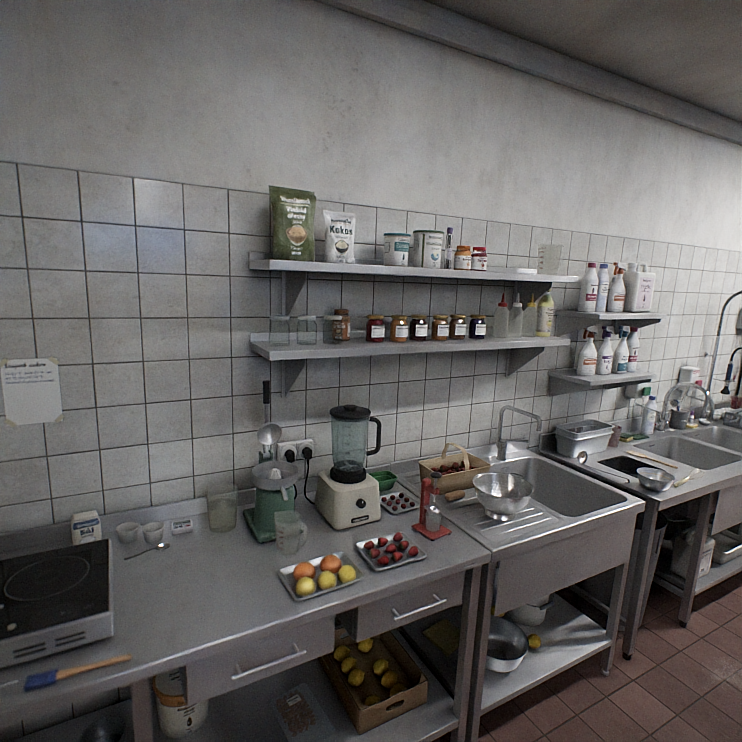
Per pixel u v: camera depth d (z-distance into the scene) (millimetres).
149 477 1703
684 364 3294
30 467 1518
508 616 2317
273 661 1307
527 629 2236
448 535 1719
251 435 1858
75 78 1387
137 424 1648
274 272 1777
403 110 1909
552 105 2279
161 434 1693
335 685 1849
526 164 2272
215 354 1730
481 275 1941
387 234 1827
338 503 1703
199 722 1682
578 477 2303
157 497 1729
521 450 2615
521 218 2322
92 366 1548
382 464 2196
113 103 1443
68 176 1419
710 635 2523
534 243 2388
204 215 1622
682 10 1856
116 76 1434
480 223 2200
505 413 2525
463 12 1931
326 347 1705
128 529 1633
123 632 1201
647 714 2040
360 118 1829
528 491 1892
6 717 982
